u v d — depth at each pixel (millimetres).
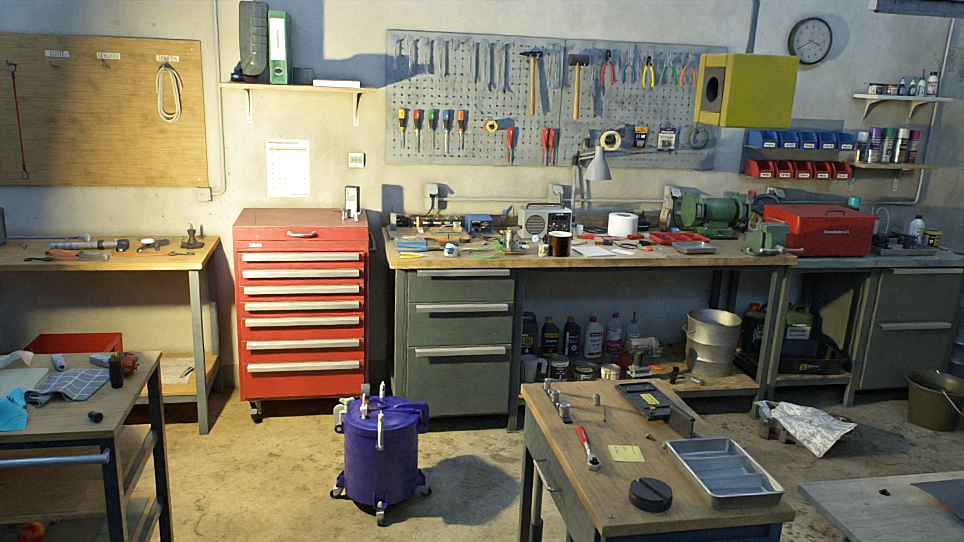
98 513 1865
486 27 3711
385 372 4110
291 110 3643
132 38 3414
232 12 3475
